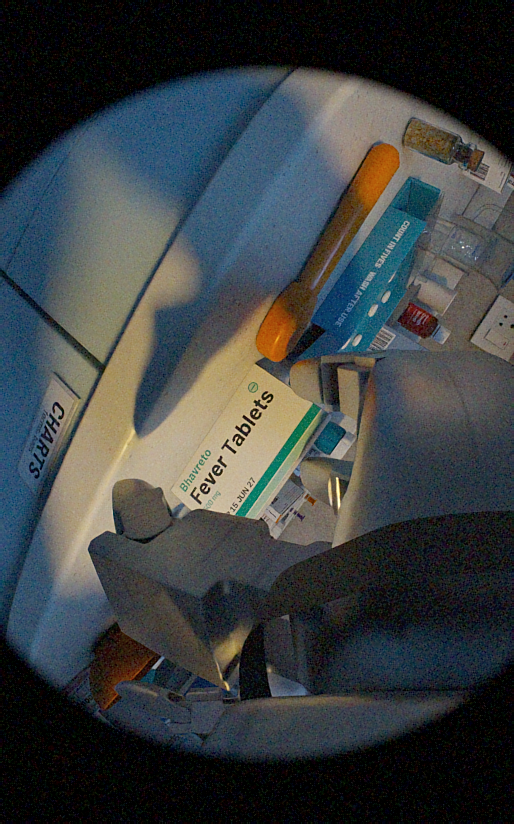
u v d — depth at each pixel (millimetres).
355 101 111
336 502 155
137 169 161
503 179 317
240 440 192
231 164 119
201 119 147
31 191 199
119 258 164
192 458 201
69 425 176
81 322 173
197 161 147
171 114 155
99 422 141
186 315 125
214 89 145
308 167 119
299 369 153
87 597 194
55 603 161
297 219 137
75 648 233
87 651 267
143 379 132
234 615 54
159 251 154
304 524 723
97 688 236
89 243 172
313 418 181
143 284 157
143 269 158
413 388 53
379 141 148
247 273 132
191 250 124
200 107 148
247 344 172
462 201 500
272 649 59
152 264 156
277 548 58
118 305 163
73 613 190
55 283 182
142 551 61
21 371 193
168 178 153
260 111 115
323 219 156
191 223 125
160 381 131
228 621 55
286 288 167
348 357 126
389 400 53
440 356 68
